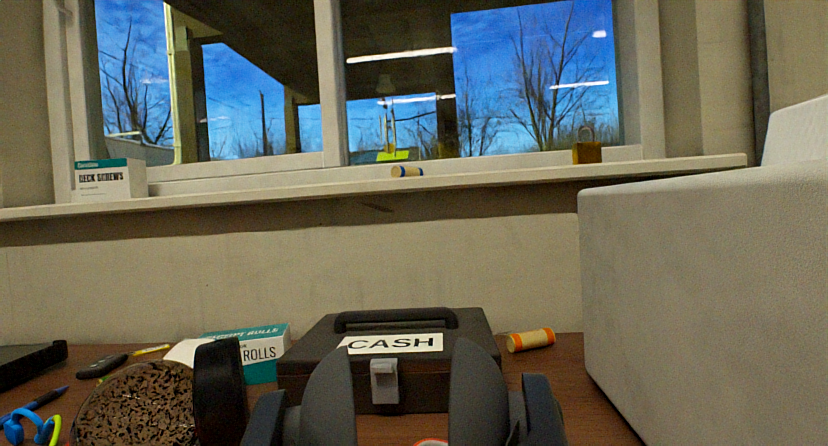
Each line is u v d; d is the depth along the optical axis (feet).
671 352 0.805
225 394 0.955
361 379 1.240
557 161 2.184
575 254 1.888
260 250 2.075
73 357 1.983
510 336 1.680
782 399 0.525
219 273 2.107
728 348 0.630
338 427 0.241
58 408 1.416
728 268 0.619
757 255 0.557
